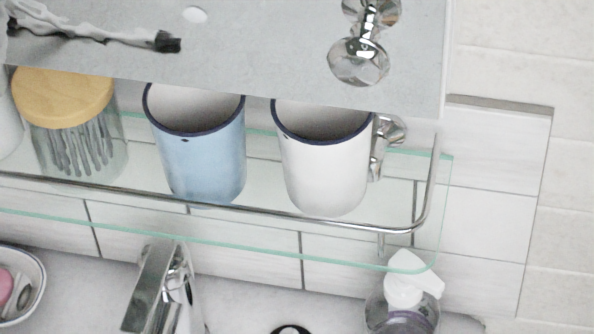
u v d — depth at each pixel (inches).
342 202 36.27
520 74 36.32
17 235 48.43
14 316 47.00
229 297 47.40
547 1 33.81
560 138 38.31
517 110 36.98
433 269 44.23
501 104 37.12
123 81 39.44
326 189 35.54
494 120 37.24
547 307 45.77
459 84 37.21
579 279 43.93
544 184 40.11
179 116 37.25
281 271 46.42
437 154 36.43
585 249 42.45
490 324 47.53
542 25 34.56
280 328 46.22
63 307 47.43
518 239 41.75
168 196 35.92
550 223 41.69
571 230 41.76
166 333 42.00
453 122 37.70
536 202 40.02
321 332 46.31
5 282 47.02
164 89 36.07
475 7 34.57
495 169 39.06
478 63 36.33
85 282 48.07
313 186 35.51
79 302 47.54
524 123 37.06
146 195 36.01
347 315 46.70
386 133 38.02
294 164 35.07
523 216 40.69
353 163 34.96
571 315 45.88
